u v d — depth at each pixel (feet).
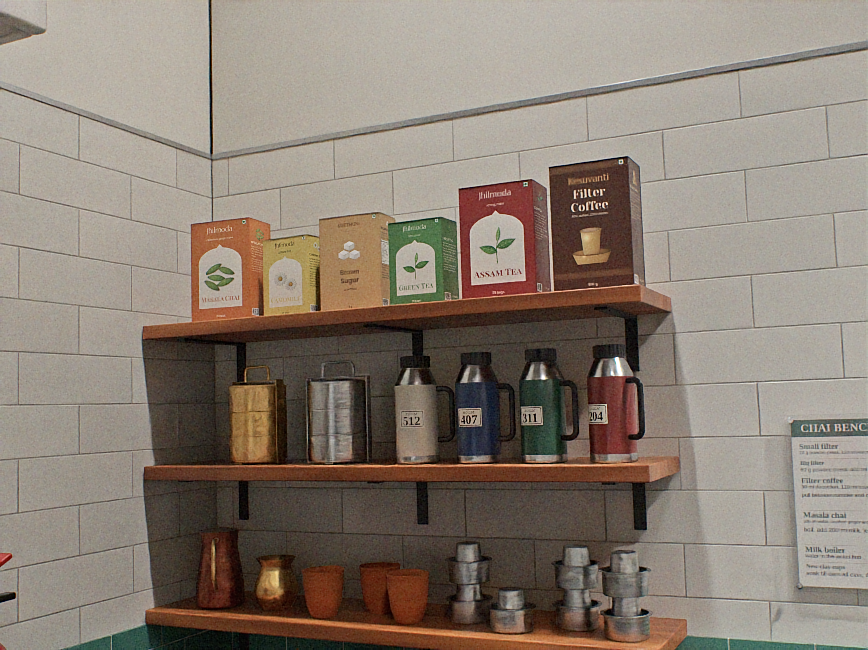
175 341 7.175
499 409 5.997
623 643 5.396
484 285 5.972
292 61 7.519
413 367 6.150
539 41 6.634
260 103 7.628
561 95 6.513
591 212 5.737
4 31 2.031
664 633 5.597
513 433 5.893
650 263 6.190
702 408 5.994
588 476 5.439
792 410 5.765
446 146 6.872
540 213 5.996
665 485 6.063
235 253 6.785
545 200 6.112
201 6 7.813
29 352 6.011
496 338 6.618
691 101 6.138
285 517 7.269
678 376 6.070
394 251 6.268
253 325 6.497
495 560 6.523
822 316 5.724
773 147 5.904
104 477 6.513
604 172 5.720
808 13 5.879
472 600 6.049
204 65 7.802
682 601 5.974
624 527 6.159
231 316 6.765
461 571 6.031
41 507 6.017
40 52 6.264
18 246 5.986
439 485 6.736
